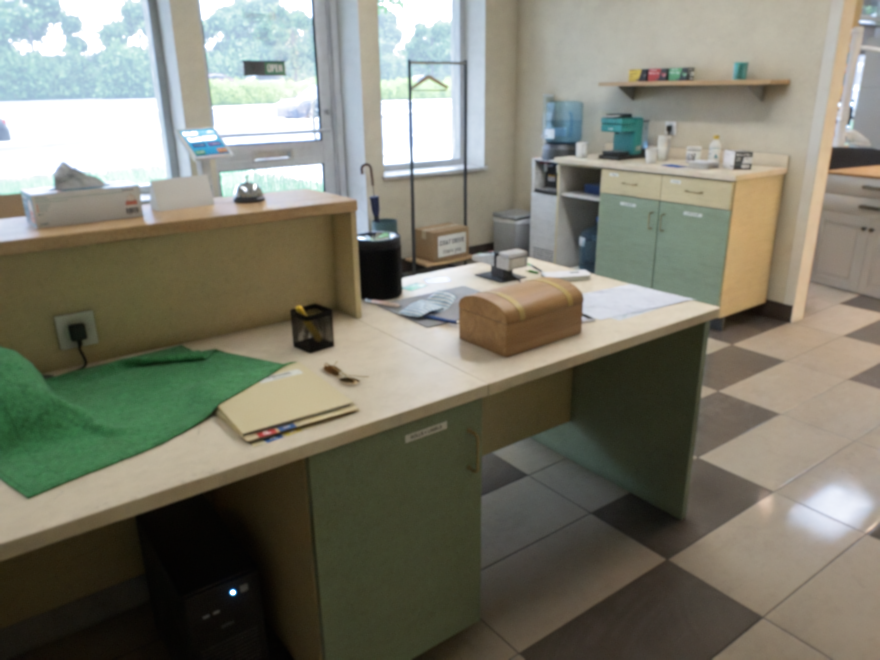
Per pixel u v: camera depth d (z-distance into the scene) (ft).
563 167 15.553
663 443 7.494
